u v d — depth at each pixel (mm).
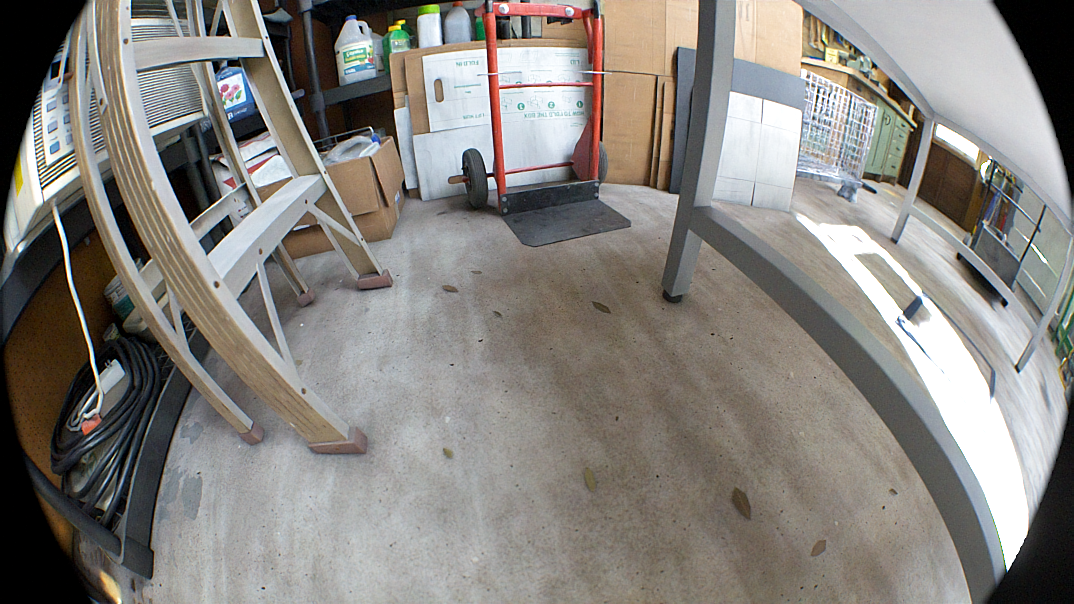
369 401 477
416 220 1026
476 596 261
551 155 1223
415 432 437
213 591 160
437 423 451
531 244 854
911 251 894
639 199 1115
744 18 765
